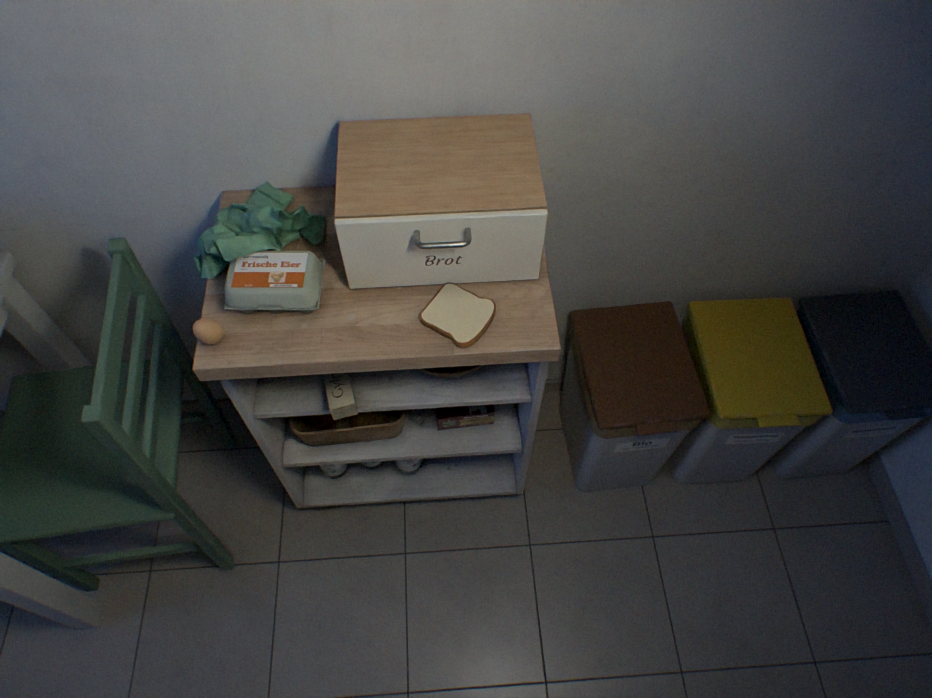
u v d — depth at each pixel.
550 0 1.047
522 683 1.668
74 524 1.410
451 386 1.424
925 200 1.490
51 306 1.597
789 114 1.265
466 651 1.706
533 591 1.782
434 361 1.142
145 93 1.136
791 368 1.597
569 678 1.674
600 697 1.653
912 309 1.759
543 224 1.086
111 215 1.365
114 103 1.149
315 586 1.787
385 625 1.737
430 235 1.090
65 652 1.703
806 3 1.079
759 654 1.704
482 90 1.176
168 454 1.492
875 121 1.292
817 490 1.929
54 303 1.588
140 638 1.720
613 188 1.396
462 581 1.795
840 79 1.206
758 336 1.644
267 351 1.130
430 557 1.827
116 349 1.193
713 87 1.203
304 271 1.130
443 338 1.145
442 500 1.910
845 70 1.191
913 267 1.696
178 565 1.815
